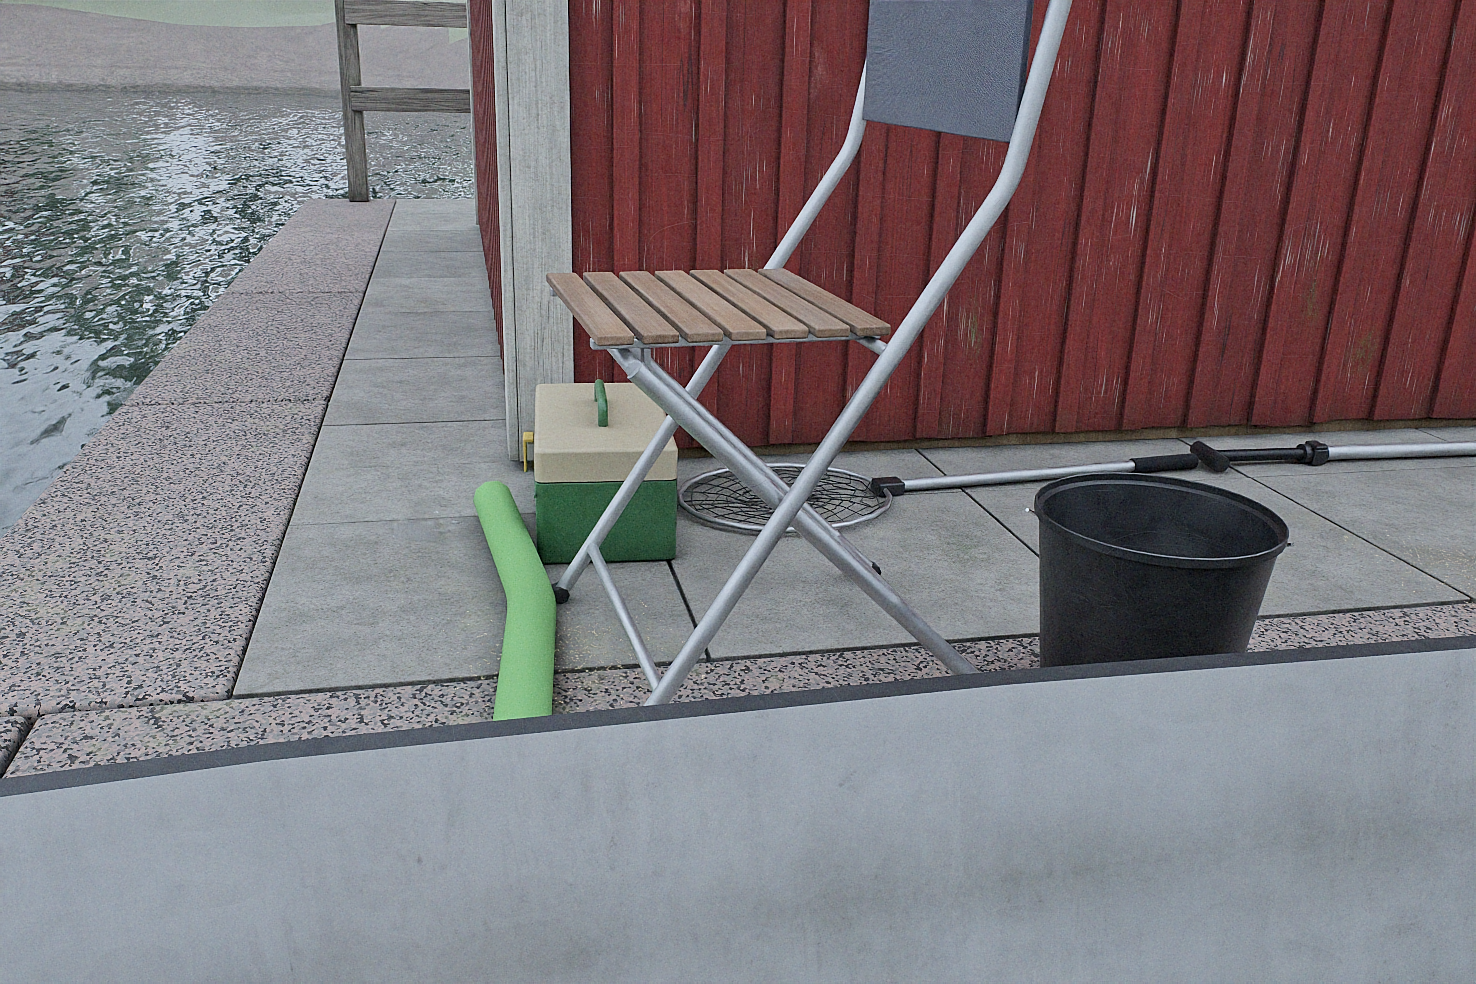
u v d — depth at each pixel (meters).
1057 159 2.275
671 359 2.241
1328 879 1.206
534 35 1.983
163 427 2.410
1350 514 2.140
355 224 5.140
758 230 2.196
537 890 0.992
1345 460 2.437
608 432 1.857
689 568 1.832
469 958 0.981
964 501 2.145
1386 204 2.457
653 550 1.843
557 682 1.495
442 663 1.530
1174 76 2.256
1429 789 1.215
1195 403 2.498
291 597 1.697
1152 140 2.303
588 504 1.803
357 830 0.946
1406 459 2.455
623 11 2.012
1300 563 1.921
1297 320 2.502
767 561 1.866
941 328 2.321
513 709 1.307
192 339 3.114
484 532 1.856
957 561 1.888
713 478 2.221
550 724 0.990
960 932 1.115
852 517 2.055
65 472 2.148
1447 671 1.192
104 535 1.885
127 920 0.899
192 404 2.566
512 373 2.165
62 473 2.145
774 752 1.035
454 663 1.530
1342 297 2.490
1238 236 2.409
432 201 5.955
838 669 1.548
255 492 2.082
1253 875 1.184
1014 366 2.397
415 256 4.422
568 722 0.994
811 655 1.582
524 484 2.165
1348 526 2.083
